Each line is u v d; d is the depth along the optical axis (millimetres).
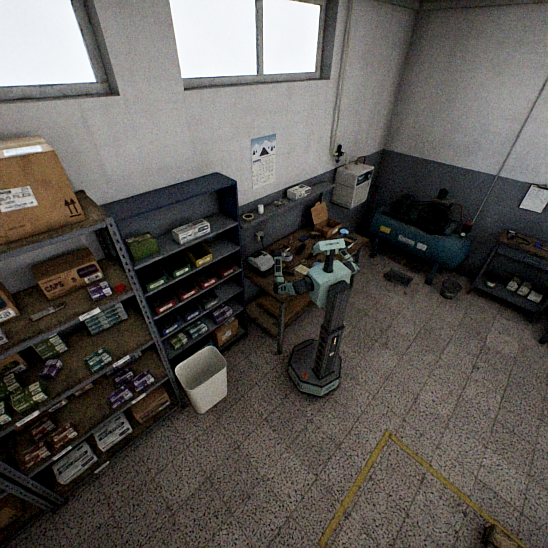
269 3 2099
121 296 1601
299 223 3438
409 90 3644
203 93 1883
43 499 1856
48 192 1192
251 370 2868
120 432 2208
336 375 2563
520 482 2154
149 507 1998
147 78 1613
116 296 1588
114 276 1725
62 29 1395
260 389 2709
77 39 1448
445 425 2476
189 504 2016
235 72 2145
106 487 2085
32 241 1187
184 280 2366
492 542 1784
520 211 3353
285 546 1853
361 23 2678
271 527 1926
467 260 4019
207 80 1992
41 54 1381
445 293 3718
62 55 1435
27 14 1295
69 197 1253
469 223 3472
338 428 2441
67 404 2012
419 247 3815
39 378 1677
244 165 2411
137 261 1837
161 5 1511
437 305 3657
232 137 2199
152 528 1911
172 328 2284
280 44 2321
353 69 2891
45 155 1133
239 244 2417
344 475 2171
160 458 2238
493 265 3806
